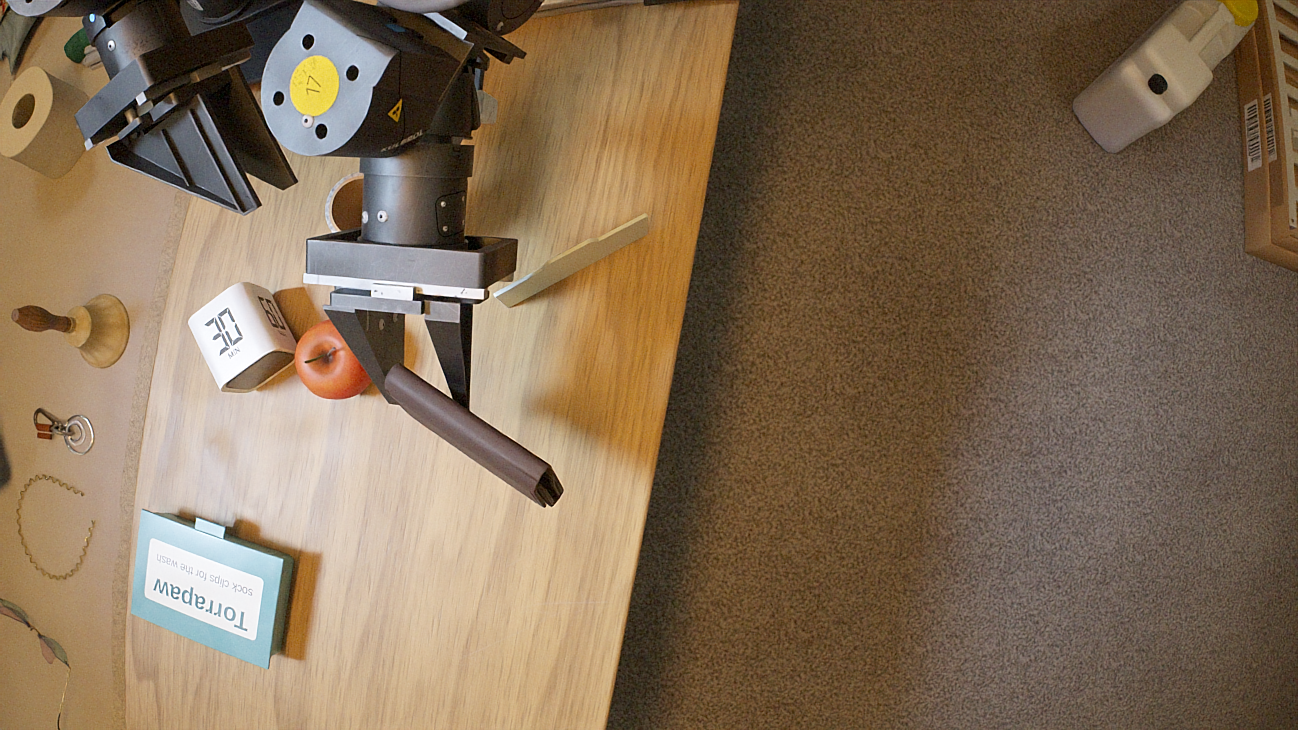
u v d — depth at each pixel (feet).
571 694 1.913
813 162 4.496
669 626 4.297
